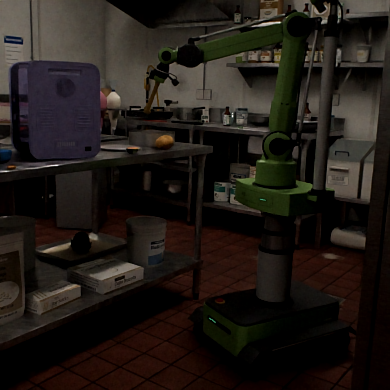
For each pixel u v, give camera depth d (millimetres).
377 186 1675
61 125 2155
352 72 4318
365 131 4324
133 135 2781
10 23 4934
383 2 4093
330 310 2452
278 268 2359
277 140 2235
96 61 5852
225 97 5080
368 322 1759
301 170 3954
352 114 4368
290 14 2152
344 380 2246
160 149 2653
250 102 4924
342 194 3947
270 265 2363
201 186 2915
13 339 2029
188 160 4586
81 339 2540
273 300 2390
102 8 5810
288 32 2164
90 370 2263
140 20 5258
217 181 4583
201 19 5065
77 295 2408
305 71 4558
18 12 4984
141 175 5144
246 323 2213
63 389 2116
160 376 2233
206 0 5000
